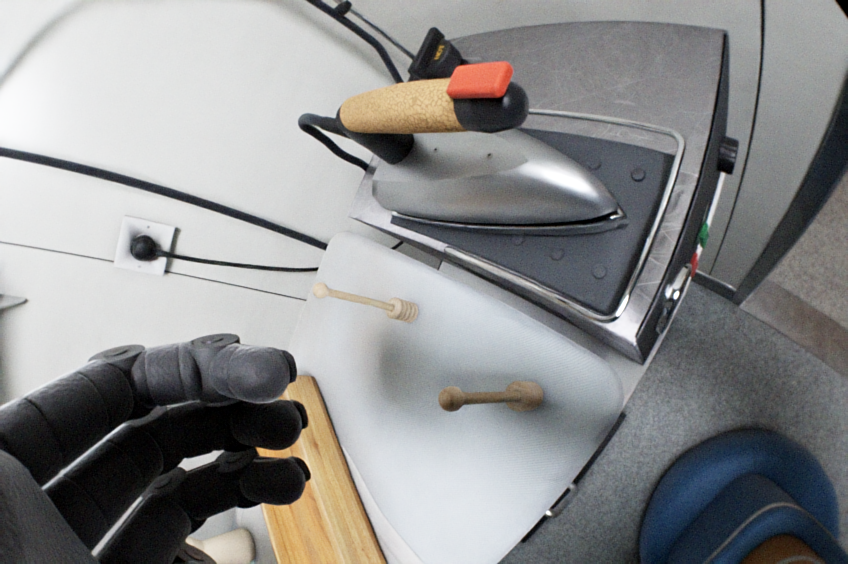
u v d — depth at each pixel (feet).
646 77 0.491
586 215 0.569
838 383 0.919
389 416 1.045
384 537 0.984
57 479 0.173
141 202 1.287
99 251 1.273
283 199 1.678
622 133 0.568
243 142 1.407
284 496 0.284
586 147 0.632
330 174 1.742
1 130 0.728
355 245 1.290
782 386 1.383
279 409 0.284
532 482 0.665
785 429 1.307
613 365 1.152
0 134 0.733
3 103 0.673
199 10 0.932
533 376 0.705
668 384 2.269
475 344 0.837
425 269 1.012
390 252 1.145
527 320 0.747
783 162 0.497
